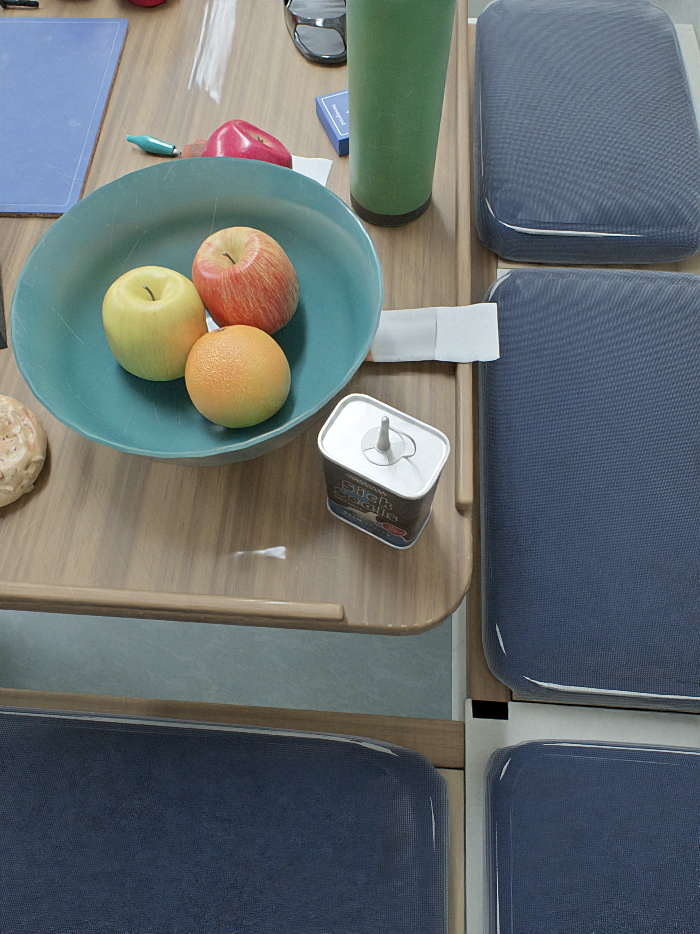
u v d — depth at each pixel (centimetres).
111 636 114.7
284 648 113.5
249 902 58.7
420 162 50.9
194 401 43.9
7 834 61.2
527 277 88.5
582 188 94.9
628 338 83.7
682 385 80.7
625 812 61.4
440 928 58.3
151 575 44.0
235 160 46.1
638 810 61.4
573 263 96.7
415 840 60.8
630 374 81.4
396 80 43.9
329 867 59.8
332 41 66.1
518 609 69.6
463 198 55.9
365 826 61.1
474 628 75.4
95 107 62.9
